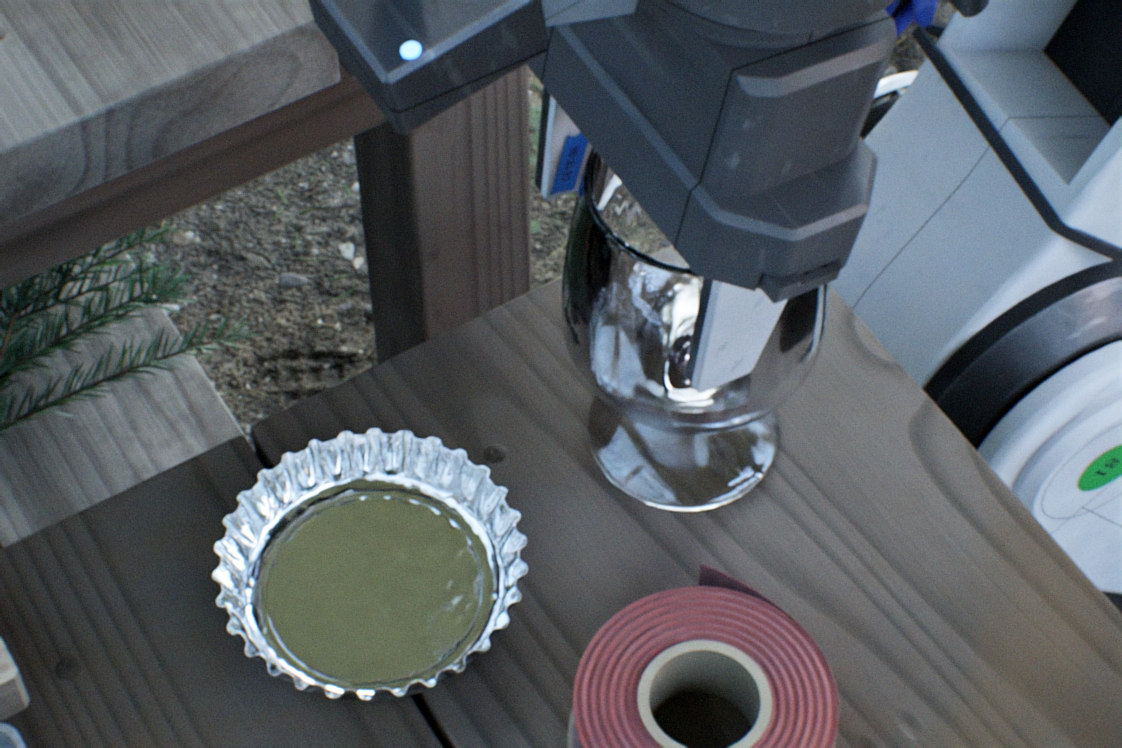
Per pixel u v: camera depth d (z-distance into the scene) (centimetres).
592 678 67.6
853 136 59.0
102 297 142.0
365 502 74.3
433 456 74.0
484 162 89.3
